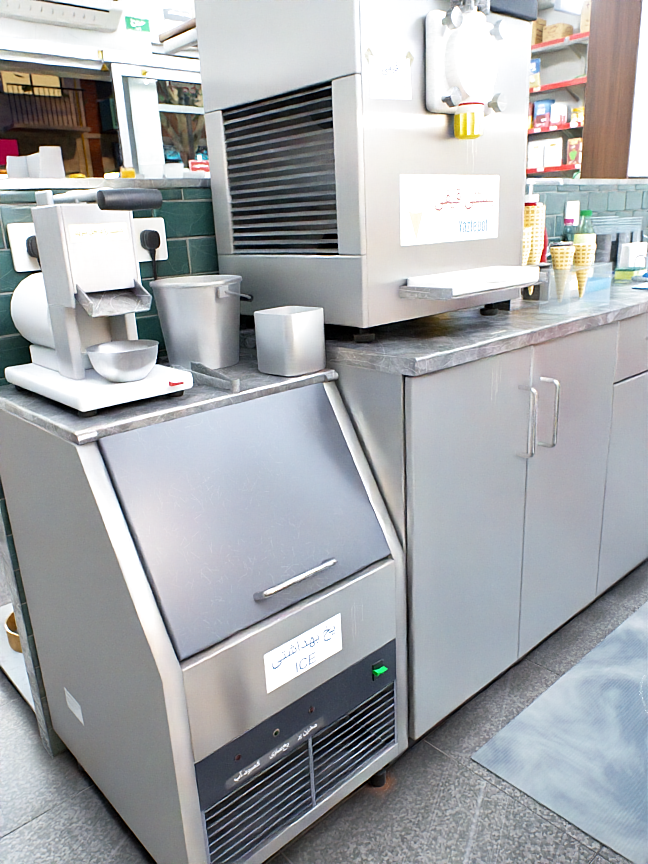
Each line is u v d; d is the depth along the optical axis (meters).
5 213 1.223
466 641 1.412
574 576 1.701
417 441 1.170
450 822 1.294
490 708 1.587
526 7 1.313
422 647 1.306
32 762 1.494
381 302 1.222
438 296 1.184
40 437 1.052
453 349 1.168
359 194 1.138
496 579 1.444
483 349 1.230
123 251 1.042
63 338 1.062
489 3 1.175
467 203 1.328
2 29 4.314
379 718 1.359
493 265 1.426
